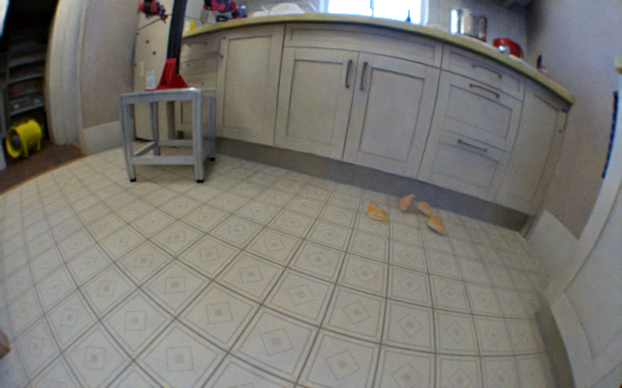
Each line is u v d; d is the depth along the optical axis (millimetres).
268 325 416
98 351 229
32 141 1118
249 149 1363
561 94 420
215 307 436
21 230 378
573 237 382
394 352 356
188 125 1407
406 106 883
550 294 278
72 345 202
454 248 720
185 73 1253
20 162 940
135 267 480
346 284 552
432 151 902
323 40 899
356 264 629
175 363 284
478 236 808
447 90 766
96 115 1217
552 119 526
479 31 674
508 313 385
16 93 1069
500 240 776
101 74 1117
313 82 1005
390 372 311
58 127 1406
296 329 414
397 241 753
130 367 236
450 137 841
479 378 236
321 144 1109
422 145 913
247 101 1178
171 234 644
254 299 478
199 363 300
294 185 1121
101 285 383
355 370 323
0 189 498
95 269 419
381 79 880
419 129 892
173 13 736
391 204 1039
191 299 440
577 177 405
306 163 1252
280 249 663
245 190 1008
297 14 841
